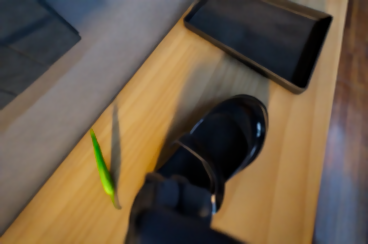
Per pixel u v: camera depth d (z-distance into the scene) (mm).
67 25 146
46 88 239
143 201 86
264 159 256
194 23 455
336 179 766
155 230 65
